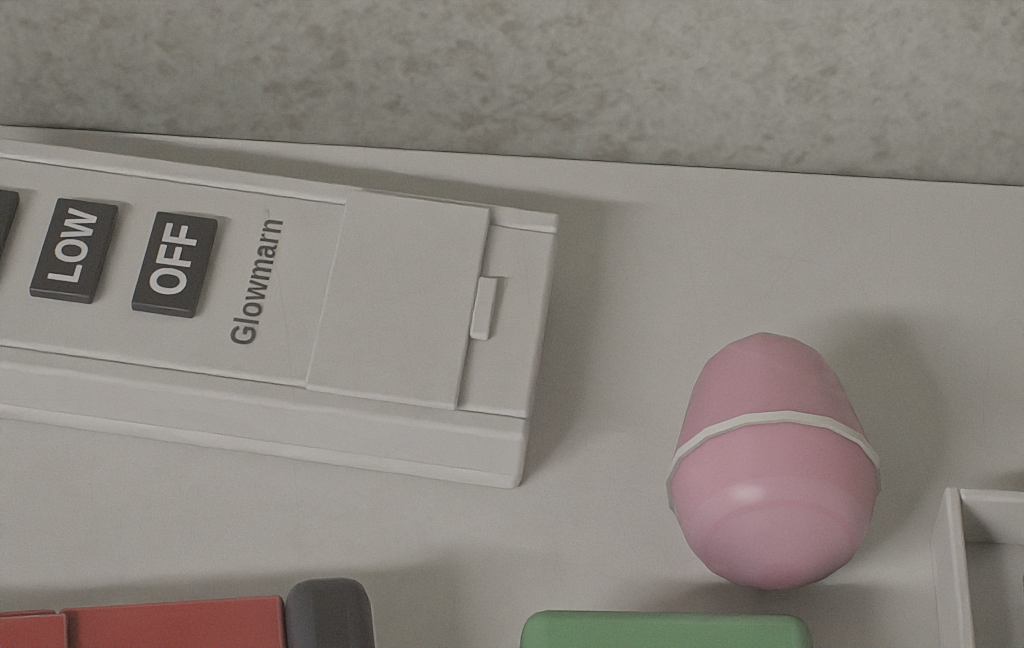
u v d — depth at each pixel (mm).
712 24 604
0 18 607
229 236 587
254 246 585
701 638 520
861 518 538
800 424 535
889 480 581
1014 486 582
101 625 516
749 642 520
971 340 607
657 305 607
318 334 568
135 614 518
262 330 571
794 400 540
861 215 629
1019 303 615
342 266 580
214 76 619
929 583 564
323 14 604
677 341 601
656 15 602
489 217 592
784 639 521
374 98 623
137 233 585
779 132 629
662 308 607
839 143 631
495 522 567
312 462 574
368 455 570
